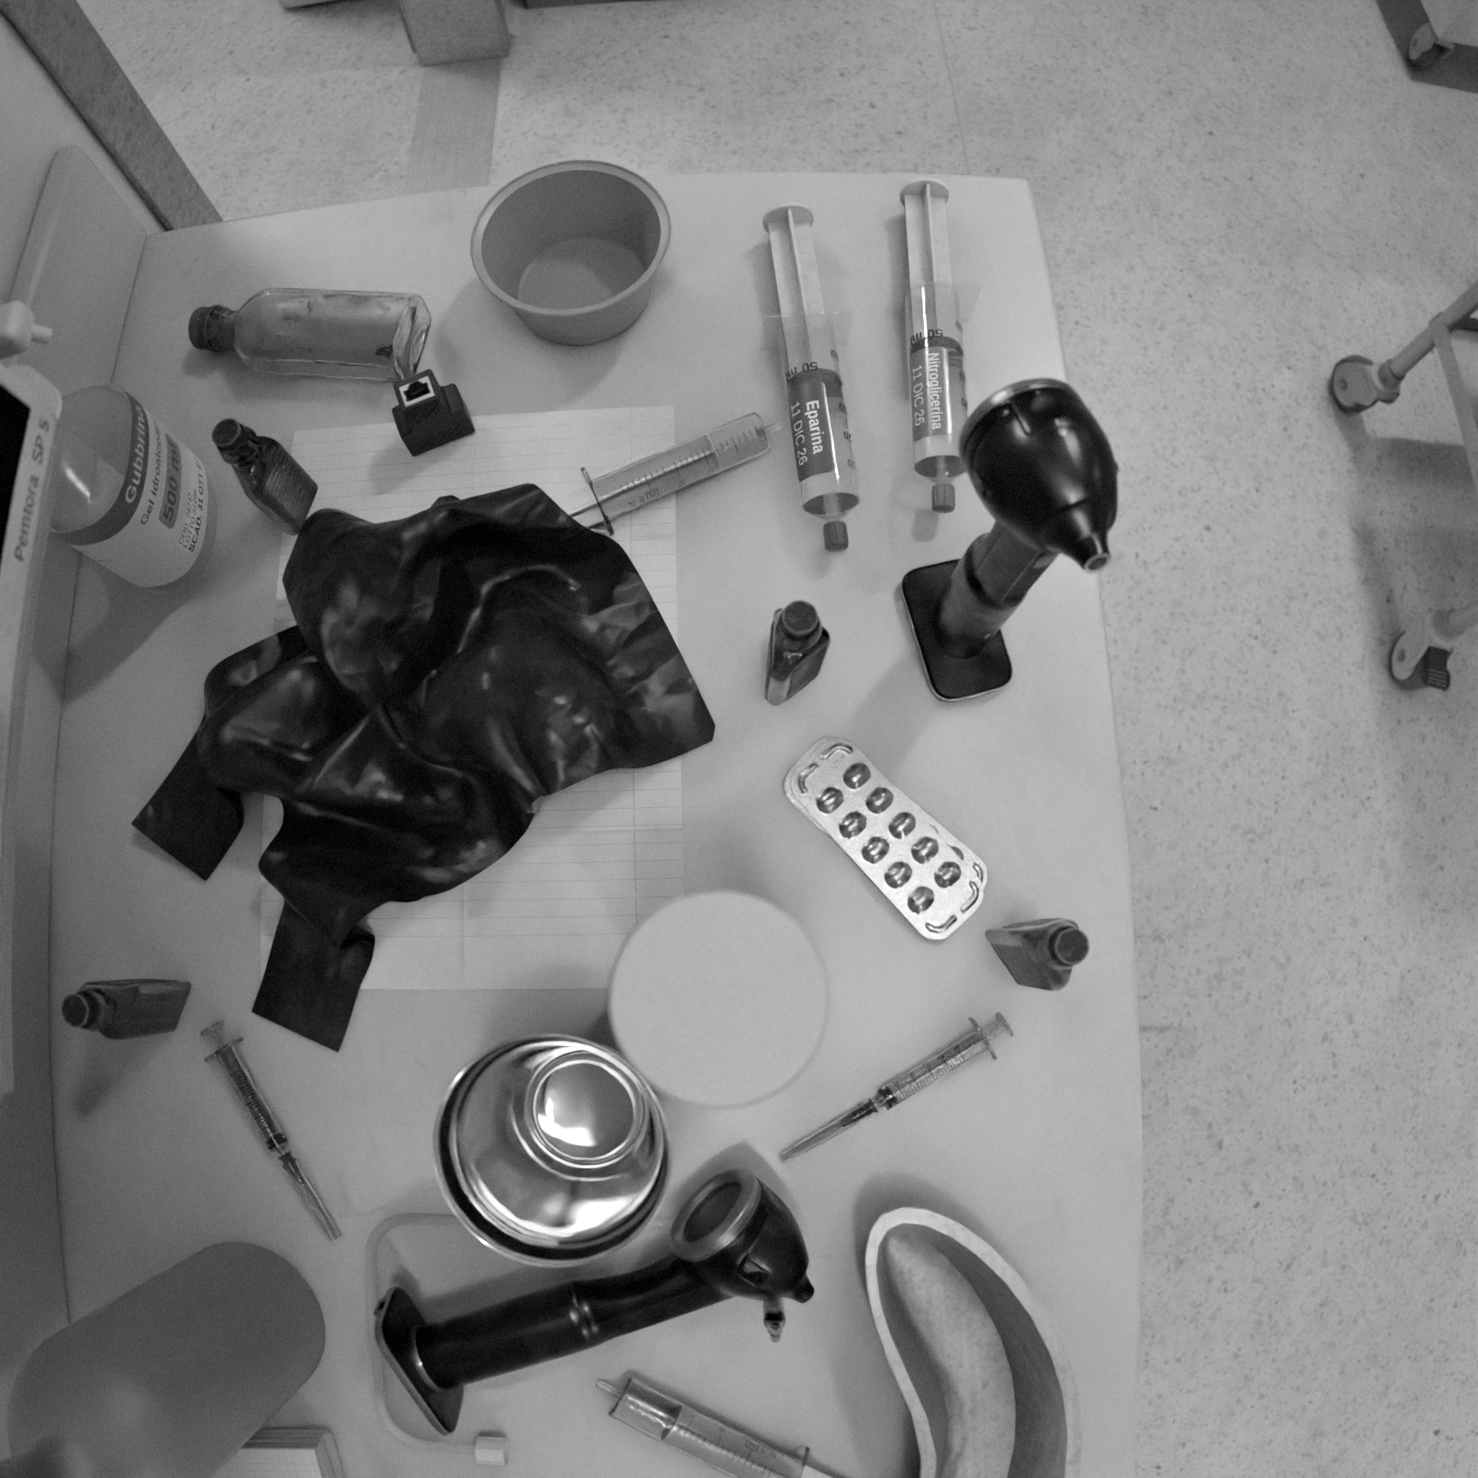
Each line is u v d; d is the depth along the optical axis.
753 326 0.518
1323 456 1.488
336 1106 0.441
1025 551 0.342
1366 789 1.383
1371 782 1.385
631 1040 0.259
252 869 0.461
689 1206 0.411
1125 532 1.455
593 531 0.458
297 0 1.642
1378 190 1.609
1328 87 1.662
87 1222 0.425
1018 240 0.532
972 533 0.496
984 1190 0.436
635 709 0.471
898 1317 0.409
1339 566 1.451
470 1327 0.386
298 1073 0.443
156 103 1.630
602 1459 0.409
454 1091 0.336
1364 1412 1.196
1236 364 1.518
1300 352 1.526
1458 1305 1.226
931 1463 0.372
